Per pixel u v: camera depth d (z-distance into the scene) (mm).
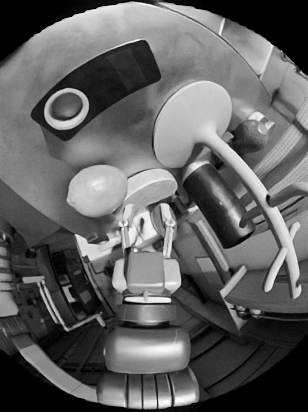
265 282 60
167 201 368
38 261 1692
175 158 170
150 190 183
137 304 59
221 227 216
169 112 95
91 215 110
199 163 246
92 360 364
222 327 410
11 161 53
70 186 96
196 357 285
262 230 298
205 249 729
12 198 171
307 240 116
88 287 2920
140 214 343
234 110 123
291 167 150
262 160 243
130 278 59
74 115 64
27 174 75
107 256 530
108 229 325
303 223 137
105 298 1637
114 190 105
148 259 69
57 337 725
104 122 84
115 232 383
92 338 884
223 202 211
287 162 158
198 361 234
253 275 335
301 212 137
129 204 168
